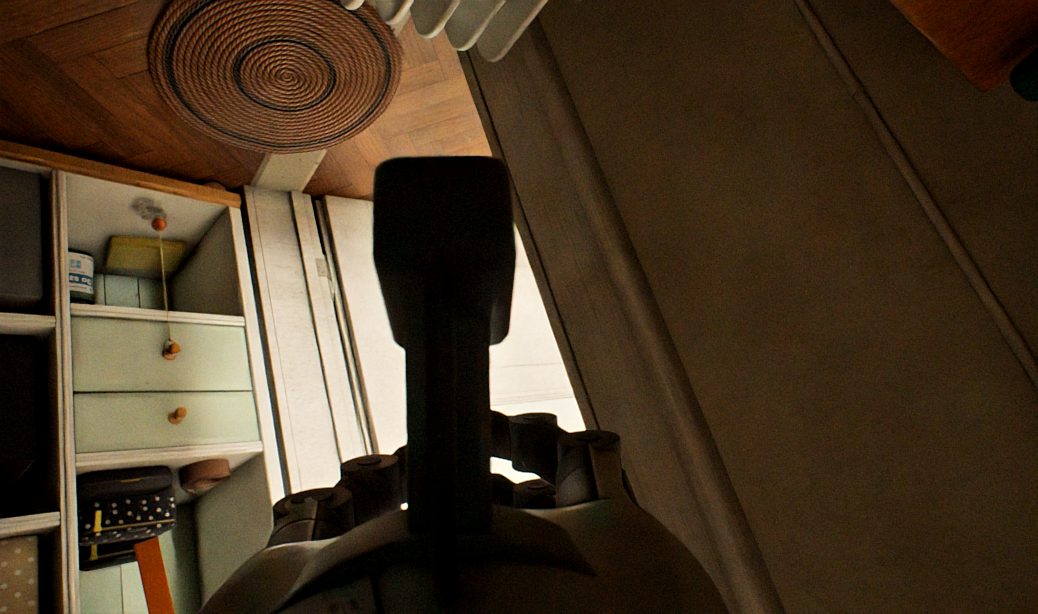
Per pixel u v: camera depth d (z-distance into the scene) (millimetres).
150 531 1219
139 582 1371
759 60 581
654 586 92
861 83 509
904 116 490
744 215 589
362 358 1562
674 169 649
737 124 596
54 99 1230
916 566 476
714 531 570
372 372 1561
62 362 1122
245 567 101
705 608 95
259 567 98
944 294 467
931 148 475
